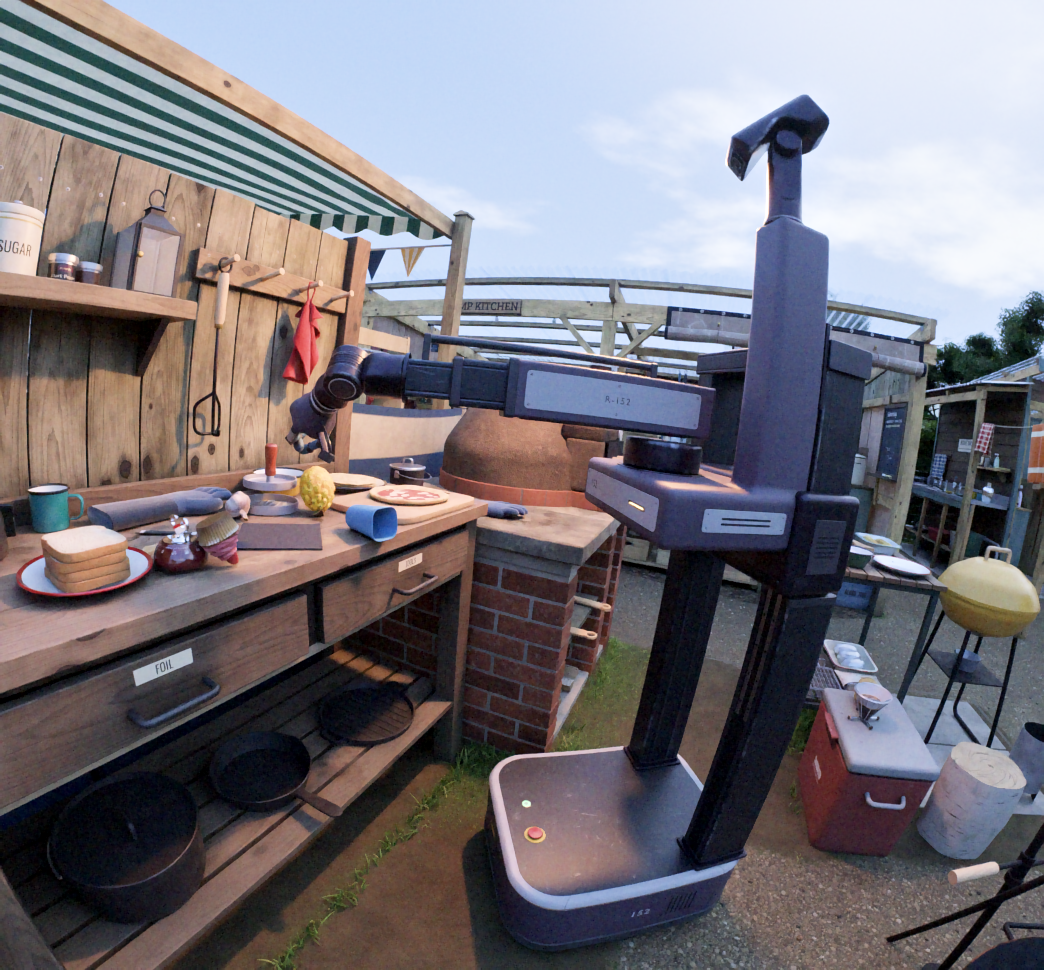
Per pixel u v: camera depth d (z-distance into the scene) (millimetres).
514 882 762
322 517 976
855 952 693
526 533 1368
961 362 12220
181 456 947
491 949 772
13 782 279
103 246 664
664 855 842
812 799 1180
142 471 854
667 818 956
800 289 625
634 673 2124
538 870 794
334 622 803
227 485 1058
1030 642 2393
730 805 783
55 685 348
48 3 489
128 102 1013
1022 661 2122
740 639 2544
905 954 652
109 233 667
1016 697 1728
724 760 805
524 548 1358
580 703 1847
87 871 435
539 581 1376
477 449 1791
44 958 266
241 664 604
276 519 910
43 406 621
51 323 605
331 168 1725
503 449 1758
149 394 843
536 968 732
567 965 743
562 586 1352
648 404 779
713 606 1095
